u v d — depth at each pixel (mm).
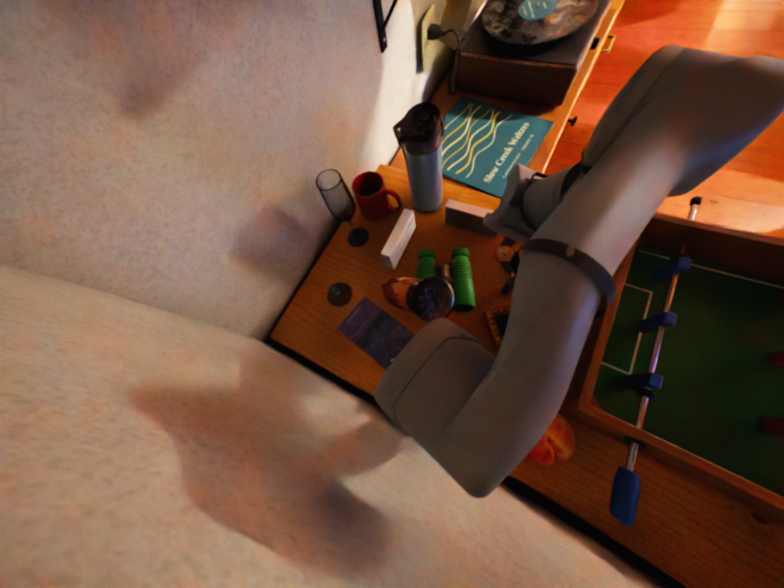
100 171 338
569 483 502
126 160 352
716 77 159
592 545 435
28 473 98
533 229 367
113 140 337
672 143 152
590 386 447
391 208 750
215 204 464
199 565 93
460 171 838
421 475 300
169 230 420
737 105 154
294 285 731
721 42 1749
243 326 626
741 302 536
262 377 354
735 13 1808
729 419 478
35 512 88
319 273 732
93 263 363
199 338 386
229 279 545
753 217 1359
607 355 533
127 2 314
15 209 300
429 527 196
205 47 380
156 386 192
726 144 154
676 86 164
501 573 192
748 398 485
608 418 429
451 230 721
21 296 241
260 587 96
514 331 122
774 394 483
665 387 503
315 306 699
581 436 523
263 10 426
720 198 1413
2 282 253
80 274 357
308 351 659
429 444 141
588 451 514
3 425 112
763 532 456
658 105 165
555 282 117
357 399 581
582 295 116
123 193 361
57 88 295
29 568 75
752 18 1775
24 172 296
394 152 930
